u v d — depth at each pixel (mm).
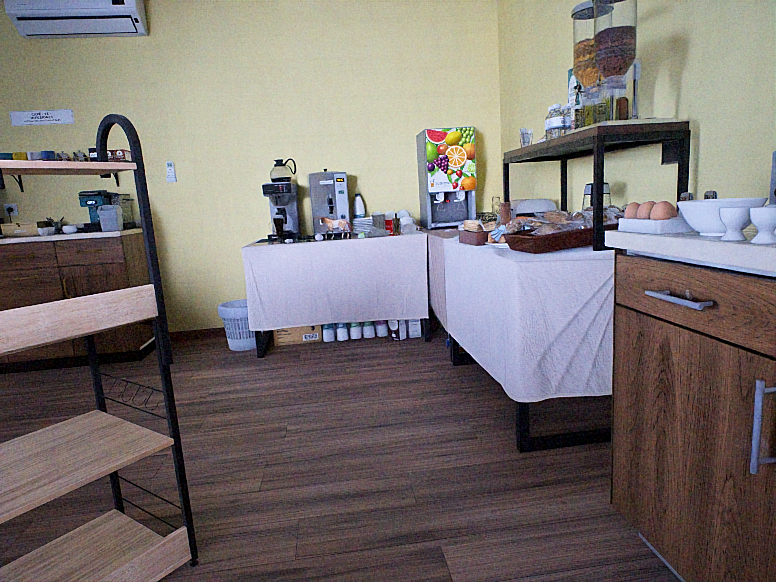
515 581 1321
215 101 3753
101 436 1420
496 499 1678
